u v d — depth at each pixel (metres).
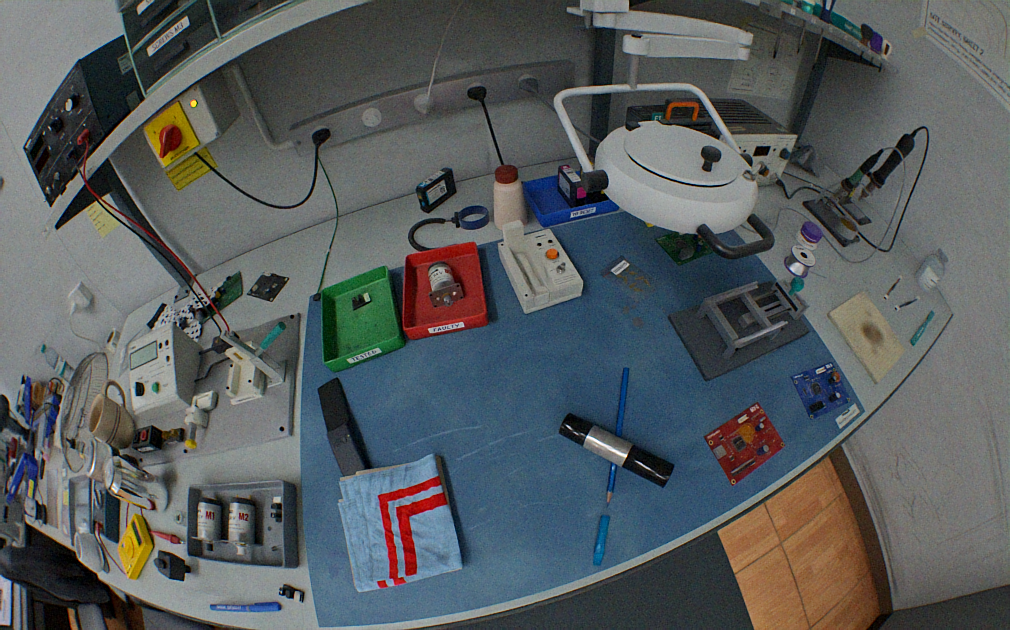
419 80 0.541
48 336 0.422
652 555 0.307
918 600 0.345
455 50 0.515
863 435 0.828
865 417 0.351
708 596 0.812
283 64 0.422
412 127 0.612
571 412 0.407
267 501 0.348
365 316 0.506
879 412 0.755
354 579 0.299
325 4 0.224
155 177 0.437
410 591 0.297
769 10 0.301
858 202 0.647
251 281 0.589
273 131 0.509
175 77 0.195
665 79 0.652
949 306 0.448
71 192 0.172
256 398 0.428
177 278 0.583
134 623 0.494
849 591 0.668
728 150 0.287
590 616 0.829
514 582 0.302
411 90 0.520
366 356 0.454
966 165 0.266
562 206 0.628
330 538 0.328
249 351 0.391
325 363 0.432
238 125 0.466
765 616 0.726
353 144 0.597
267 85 0.437
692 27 0.292
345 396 0.435
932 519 0.440
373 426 0.409
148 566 0.256
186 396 0.413
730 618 0.752
